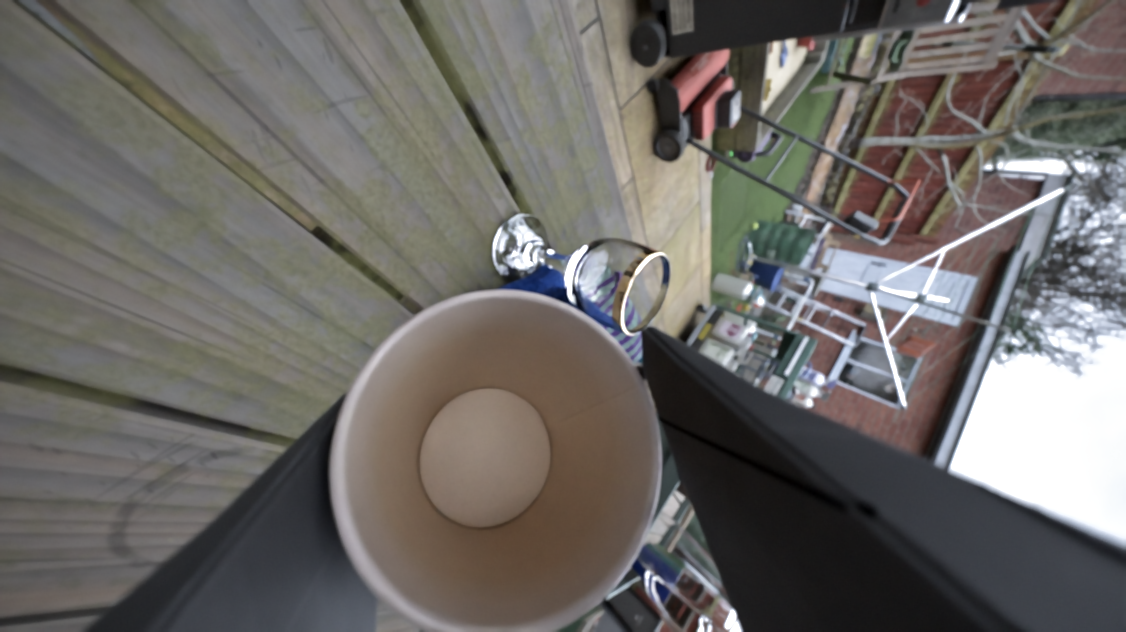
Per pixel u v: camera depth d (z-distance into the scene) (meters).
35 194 0.083
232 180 0.108
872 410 3.962
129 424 0.114
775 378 2.218
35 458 0.101
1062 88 3.915
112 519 0.120
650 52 1.089
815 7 0.776
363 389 0.053
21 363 0.092
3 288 0.085
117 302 0.101
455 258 0.182
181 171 0.100
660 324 2.390
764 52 1.388
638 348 0.306
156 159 0.095
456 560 0.065
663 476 0.664
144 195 0.096
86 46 0.426
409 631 0.307
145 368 0.111
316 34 0.108
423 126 0.144
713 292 3.050
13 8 0.072
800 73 1.944
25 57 0.075
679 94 1.234
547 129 0.190
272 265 0.126
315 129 0.118
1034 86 3.251
